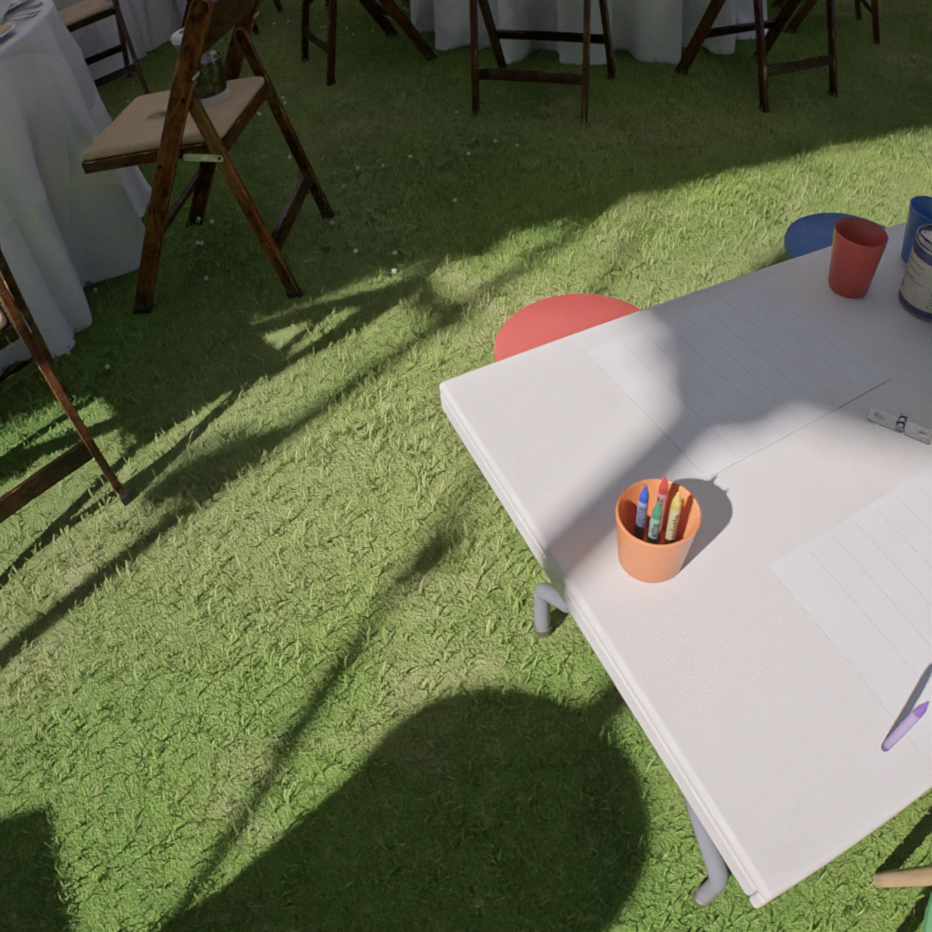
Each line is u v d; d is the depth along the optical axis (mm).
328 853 1038
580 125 2420
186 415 1666
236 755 1148
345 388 1670
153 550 1428
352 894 996
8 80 1502
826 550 672
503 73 2410
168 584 1373
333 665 1243
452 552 1369
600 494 741
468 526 1403
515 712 1164
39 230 1703
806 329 870
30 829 1069
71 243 1949
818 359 835
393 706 1187
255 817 1080
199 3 1310
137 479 1554
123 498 1498
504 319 1747
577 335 894
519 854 1018
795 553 674
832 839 506
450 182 2223
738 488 729
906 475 718
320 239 2081
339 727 1170
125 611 1341
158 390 1732
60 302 1838
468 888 992
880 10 3280
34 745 1170
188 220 2204
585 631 682
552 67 2794
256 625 1302
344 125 2581
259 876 1019
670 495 668
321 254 2029
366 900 989
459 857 1023
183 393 1715
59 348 1846
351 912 977
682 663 618
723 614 644
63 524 1491
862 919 887
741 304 907
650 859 993
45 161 1735
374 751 1140
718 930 914
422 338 1756
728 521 706
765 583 659
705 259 1872
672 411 801
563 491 747
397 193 2208
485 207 2109
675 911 940
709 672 610
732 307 905
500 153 2323
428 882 1002
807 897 923
